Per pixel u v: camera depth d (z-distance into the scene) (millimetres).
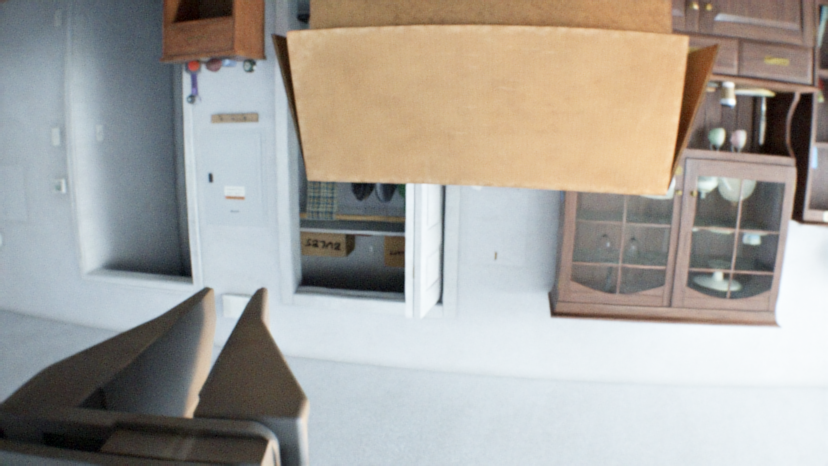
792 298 2649
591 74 787
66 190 3356
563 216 2482
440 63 822
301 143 979
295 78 874
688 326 2799
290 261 3124
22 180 3423
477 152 890
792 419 2409
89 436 88
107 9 3441
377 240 3788
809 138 2187
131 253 4018
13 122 3337
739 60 2062
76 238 3403
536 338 2973
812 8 1931
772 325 2346
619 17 824
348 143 923
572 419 2580
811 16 1940
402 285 3826
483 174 909
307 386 2906
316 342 3227
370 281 3864
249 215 3118
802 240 2574
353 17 903
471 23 871
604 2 823
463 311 3016
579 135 842
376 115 887
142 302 3417
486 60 807
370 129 902
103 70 3506
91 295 3500
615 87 789
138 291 3405
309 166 959
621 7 819
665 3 804
